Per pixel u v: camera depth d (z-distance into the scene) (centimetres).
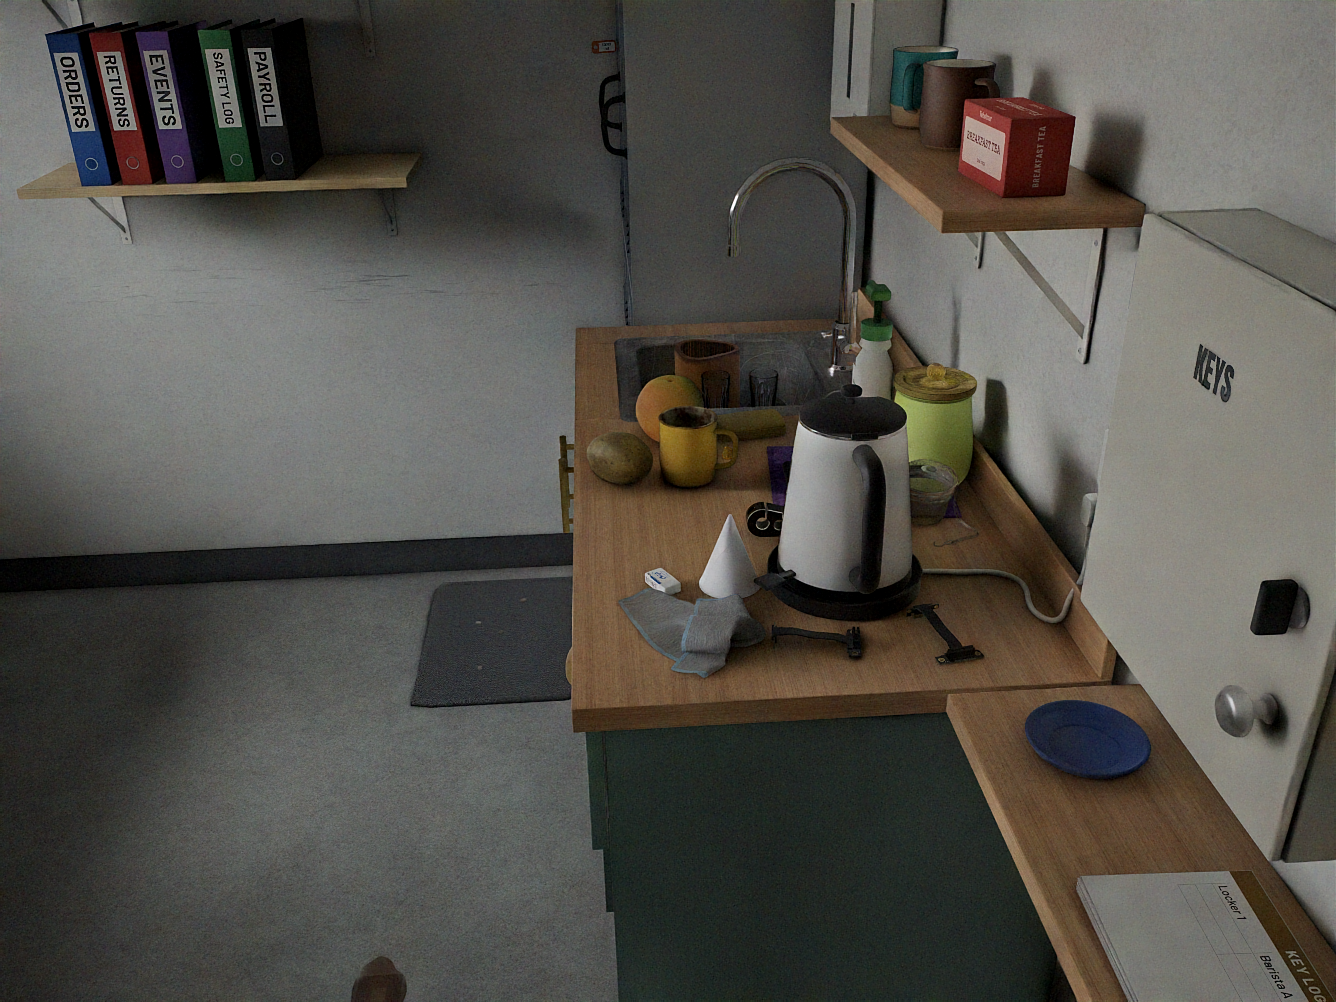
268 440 303.5
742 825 128.2
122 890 219.9
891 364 173.4
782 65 209.5
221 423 300.5
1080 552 132.4
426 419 303.8
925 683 121.8
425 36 262.4
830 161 217.8
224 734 261.2
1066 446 135.0
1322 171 85.3
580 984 199.0
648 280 225.7
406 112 269.4
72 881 222.2
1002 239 121.8
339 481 310.1
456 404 302.5
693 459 160.7
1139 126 113.5
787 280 227.5
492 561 323.3
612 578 141.9
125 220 275.4
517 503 316.6
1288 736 76.0
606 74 268.6
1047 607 134.5
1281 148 90.3
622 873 130.2
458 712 266.9
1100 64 121.5
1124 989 84.5
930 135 137.2
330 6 258.3
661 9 204.0
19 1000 198.0
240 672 282.4
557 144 274.9
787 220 222.2
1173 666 91.3
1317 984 83.4
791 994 140.8
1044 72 136.5
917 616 132.7
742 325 226.2
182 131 241.2
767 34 207.0
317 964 203.7
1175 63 106.0
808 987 140.4
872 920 136.1
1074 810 101.6
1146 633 95.6
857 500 128.0
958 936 138.2
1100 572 104.1
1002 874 134.1
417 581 319.3
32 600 313.7
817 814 128.2
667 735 121.9
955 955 139.6
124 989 199.7
